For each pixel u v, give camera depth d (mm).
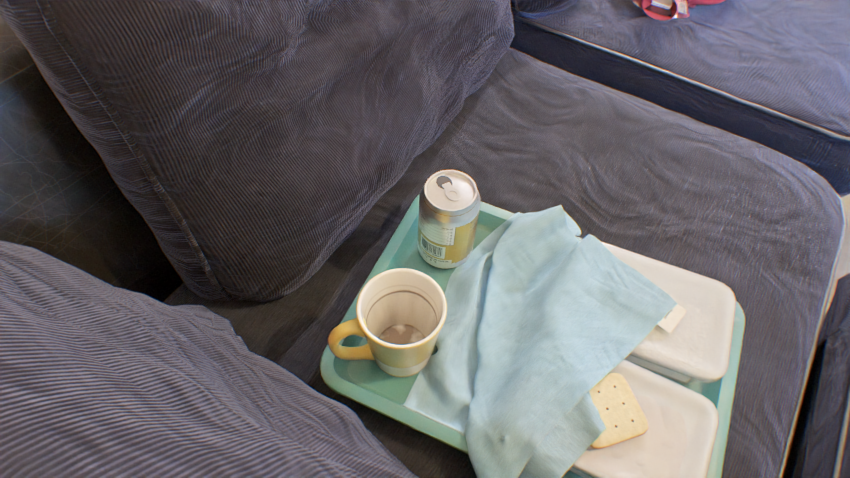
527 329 627
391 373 617
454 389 606
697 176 826
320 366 613
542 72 965
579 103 911
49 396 211
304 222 633
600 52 1006
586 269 648
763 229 775
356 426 463
